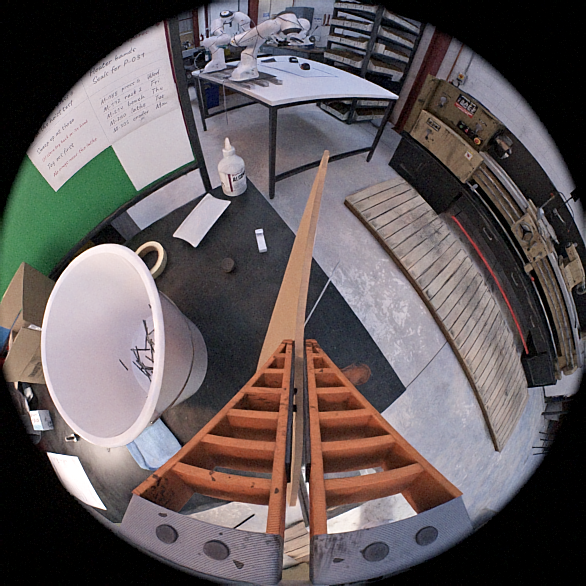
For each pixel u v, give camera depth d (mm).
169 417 378
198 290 481
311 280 511
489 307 1475
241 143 1979
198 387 399
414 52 1166
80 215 397
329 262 1562
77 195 342
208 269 500
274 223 555
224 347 446
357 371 450
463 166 1271
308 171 1871
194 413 390
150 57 176
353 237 1653
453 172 1407
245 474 352
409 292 1542
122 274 282
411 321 1467
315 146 2034
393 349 1390
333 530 403
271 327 216
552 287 919
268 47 2285
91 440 133
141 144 388
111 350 344
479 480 951
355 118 2301
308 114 2332
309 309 488
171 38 154
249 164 1855
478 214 1402
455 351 1387
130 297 353
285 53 2220
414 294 1541
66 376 189
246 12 1874
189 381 314
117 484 269
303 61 1399
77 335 247
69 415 141
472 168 1199
